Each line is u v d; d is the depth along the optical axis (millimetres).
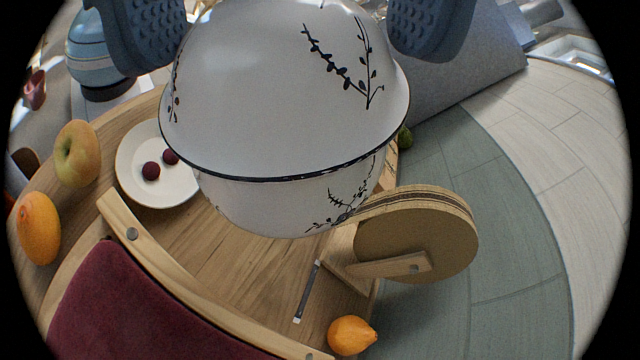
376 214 249
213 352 108
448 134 703
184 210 198
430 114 922
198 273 183
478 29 502
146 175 164
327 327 271
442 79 775
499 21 396
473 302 228
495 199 337
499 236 273
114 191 109
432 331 244
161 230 169
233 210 62
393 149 581
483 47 551
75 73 188
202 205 217
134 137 158
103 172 128
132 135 155
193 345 101
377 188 422
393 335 291
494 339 144
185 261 177
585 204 98
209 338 116
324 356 192
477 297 228
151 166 170
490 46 524
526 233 219
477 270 268
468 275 276
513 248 228
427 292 320
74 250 70
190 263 181
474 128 584
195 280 141
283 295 247
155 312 94
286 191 51
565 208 150
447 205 210
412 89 883
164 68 924
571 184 150
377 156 63
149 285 104
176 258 171
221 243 218
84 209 100
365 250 306
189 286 135
